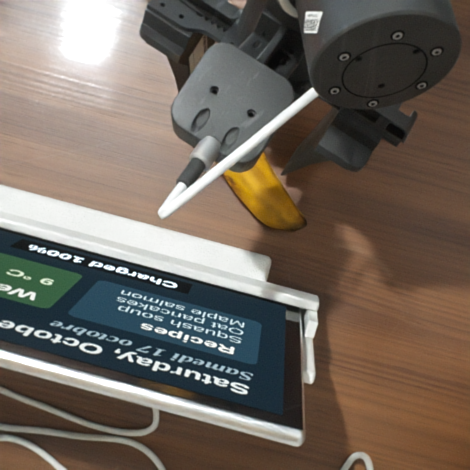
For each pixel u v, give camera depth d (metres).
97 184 0.509
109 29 0.515
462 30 0.516
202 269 0.477
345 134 0.430
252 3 0.384
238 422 0.312
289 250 0.508
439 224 0.509
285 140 0.512
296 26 0.369
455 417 0.502
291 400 0.339
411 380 0.503
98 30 0.515
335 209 0.509
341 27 0.285
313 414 0.502
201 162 0.338
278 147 0.511
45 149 0.511
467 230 0.509
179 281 0.465
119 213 0.508
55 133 0.511
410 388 0.503
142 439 0.500
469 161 0.511
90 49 0.515
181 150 0.511
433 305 0.506
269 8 0.371
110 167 0.510
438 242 0.508
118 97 0.513
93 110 0.512
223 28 0.425
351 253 0.508
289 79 0.402
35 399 0.501
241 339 0.396
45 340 0.333
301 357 0.397
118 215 0.508
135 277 0.450
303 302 0.471
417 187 0.510
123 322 0.377
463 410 0.502
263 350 0.389
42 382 0.502
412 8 0.279
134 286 0.435
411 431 0.501
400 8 0.278
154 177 0.510
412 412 0.502
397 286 0.507
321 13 0.294
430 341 0.505
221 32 0.419
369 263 0.507
